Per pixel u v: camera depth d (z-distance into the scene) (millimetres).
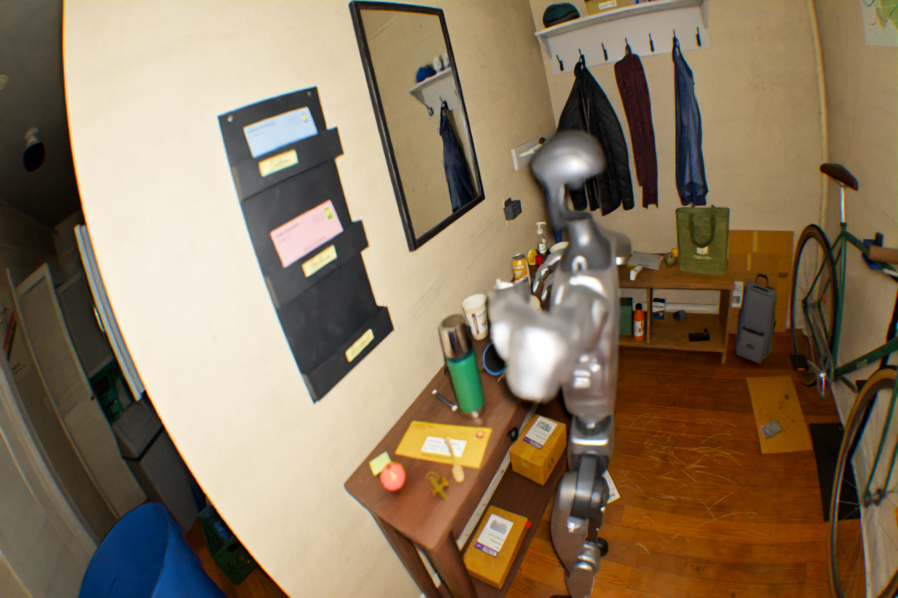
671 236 1871
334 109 780
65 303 2100
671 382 1638
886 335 407
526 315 374
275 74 638
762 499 841
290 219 699
